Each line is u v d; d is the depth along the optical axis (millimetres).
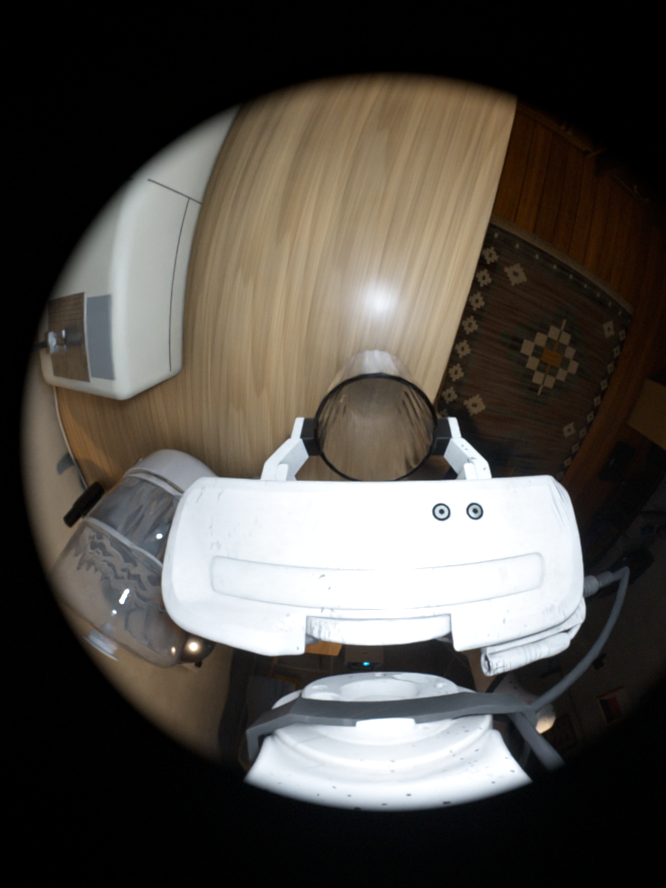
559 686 53
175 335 155
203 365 192
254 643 57
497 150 109
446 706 50
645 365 961
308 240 152
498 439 1133
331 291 175
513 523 97
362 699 71
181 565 74
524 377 986
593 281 758
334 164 119
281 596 79
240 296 168
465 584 85
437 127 100
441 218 149
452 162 120
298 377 208
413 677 88
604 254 686
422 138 107
